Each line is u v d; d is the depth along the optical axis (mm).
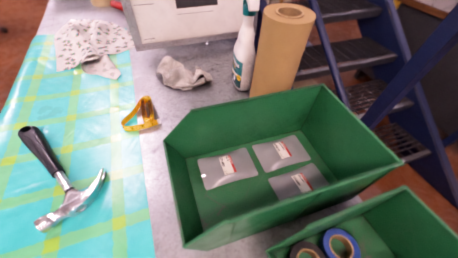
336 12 1383
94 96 607
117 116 560
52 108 570
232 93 637
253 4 465
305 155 488
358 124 373
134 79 665
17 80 635
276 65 436
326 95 431
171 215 402
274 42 403
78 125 535
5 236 371
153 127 541
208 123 412
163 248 366
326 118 447
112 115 562
